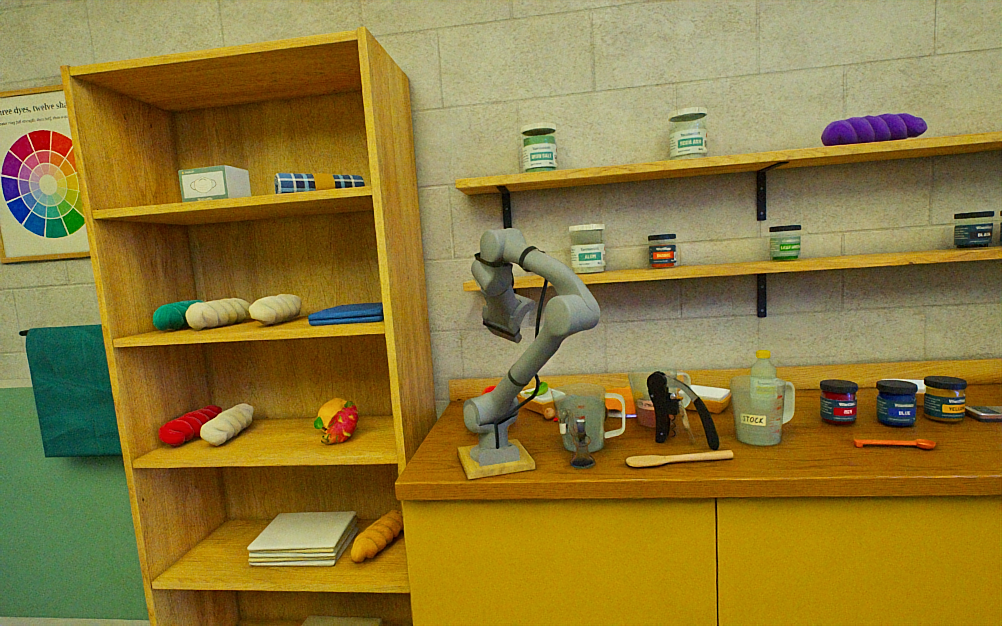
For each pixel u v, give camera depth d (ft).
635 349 5.149
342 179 4.790
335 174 5.257
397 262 4.392
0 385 6.097
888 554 3.281
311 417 5.624
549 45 4.880
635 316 5.107
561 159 5.001
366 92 3.971
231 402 5.731
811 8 4.575
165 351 5.128
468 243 5.216
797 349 4.961
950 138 4.048
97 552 6.238
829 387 3.958
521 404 3.460
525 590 3.616
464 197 5.161
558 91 4.924
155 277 5.050
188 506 5.328
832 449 3.550
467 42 4.967
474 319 5.309
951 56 4.491
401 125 4.735
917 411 4.163
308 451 4.590
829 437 3.761
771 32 4.638
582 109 4.918
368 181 5.225
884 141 4.111
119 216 4.370
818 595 3.369
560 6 4.824
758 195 4.805
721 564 3.421
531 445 4.010
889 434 3.740
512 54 4.931
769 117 4.729
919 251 4.643
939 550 3.239
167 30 5.309
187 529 5.297
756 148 4.776
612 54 4.823
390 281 4.179
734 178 4.833
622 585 3.525
